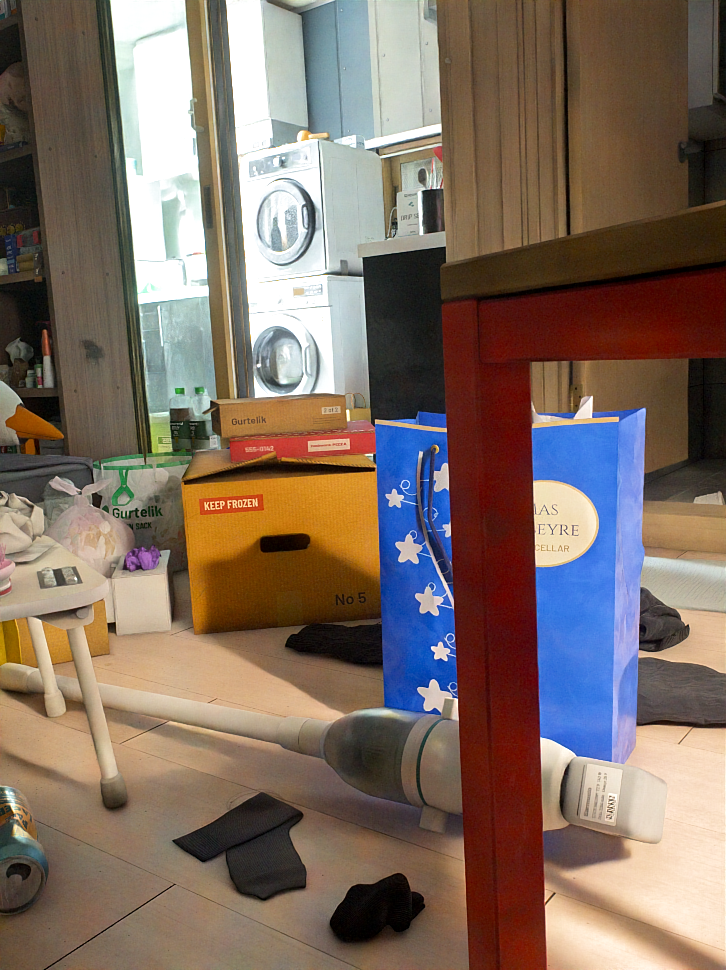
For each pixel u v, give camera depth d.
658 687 1.216
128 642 1.682
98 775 1.144
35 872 0.862
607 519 0.998
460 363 0.378
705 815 0.969
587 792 0.846
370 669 1.467
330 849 0.943
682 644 1.503
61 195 3.013
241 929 0.820
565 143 2.550
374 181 4.294
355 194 4.185
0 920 0.855
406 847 0.939
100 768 1.051
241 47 4.601
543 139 2.244
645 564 2.024
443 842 0.944
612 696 1.030
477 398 0.370
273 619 1.717
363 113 4.599
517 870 0.406
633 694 1.112
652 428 2.790
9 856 0.852
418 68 4.373
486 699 0.390
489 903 0.408
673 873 0.868
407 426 1.111
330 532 1.707
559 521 1.023
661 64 2.691
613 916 0.809
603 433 0.988
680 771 1.069
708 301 0.254
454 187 2.367
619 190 2.511
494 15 2.238
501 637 0.388
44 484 2.356
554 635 1.044
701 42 2.893
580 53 2.287
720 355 0.253
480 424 0.372
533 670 0.397
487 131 2.296
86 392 3.127
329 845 0.951
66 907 0.869
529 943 0.414
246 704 1.349
